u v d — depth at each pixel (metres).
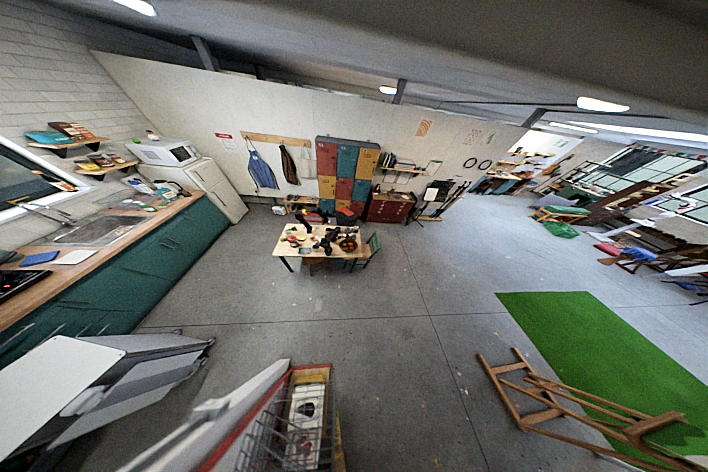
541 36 0.359
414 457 1.149
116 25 1.522
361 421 1.244
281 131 2.040
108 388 0.750
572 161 5.690
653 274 3.023
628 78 0.431
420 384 1.461
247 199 3.224
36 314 0.948
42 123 1.209
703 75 0.432
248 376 1.350
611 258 3.251
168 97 1.698
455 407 1.376
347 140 2.145
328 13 0.321
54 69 1.242
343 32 0.330
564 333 2.028
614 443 1.338
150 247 1.509
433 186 2.852
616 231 4.008
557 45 0.372
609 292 2.709
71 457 0.978
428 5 0.318
